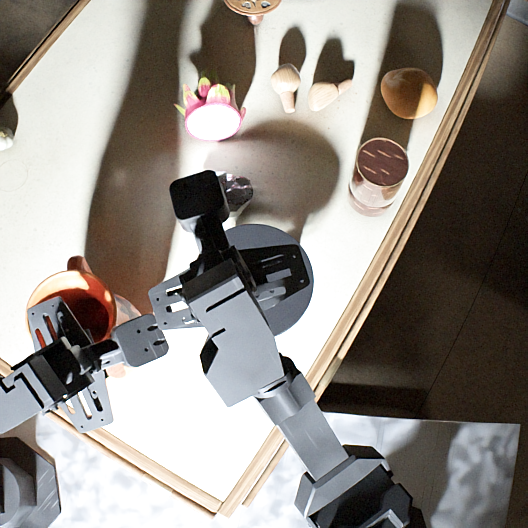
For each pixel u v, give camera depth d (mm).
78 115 1205
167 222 1099
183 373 999
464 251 1749
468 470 962
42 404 590
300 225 1065
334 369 973
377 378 1654
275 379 551
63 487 1055
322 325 996
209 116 1091
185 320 659
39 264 1102
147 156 1152
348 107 1135
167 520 1010
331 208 1068
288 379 553
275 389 551
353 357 1687
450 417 1577
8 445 1087
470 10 1184
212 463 937
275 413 568
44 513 1031
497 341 1633
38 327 717
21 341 1054
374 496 614
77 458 1073
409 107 1072
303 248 962
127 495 1036
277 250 636
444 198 1819
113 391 1002
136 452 960
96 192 1139
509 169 1820
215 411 968
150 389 996
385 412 1615
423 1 1205
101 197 1134
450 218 1793
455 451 980
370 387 1648
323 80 1163
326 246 1045
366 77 1154
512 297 1672
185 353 1011
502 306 1668
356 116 1126
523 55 1964
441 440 992
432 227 1791
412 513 943
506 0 1191
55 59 1264
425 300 1714
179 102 1186
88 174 1155
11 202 1155
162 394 990
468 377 1610
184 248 1078
